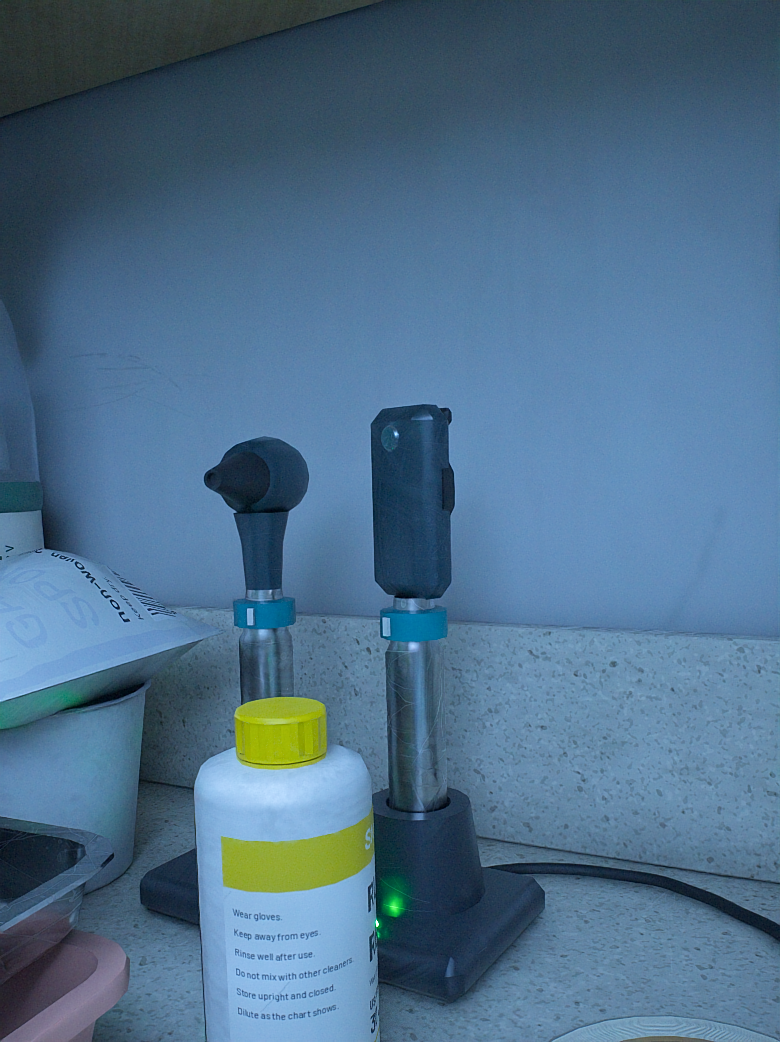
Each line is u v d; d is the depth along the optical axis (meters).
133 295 0.659
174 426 0.648
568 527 0.522
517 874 0.442
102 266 0.671
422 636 0.408
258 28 0.576
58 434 0.701
